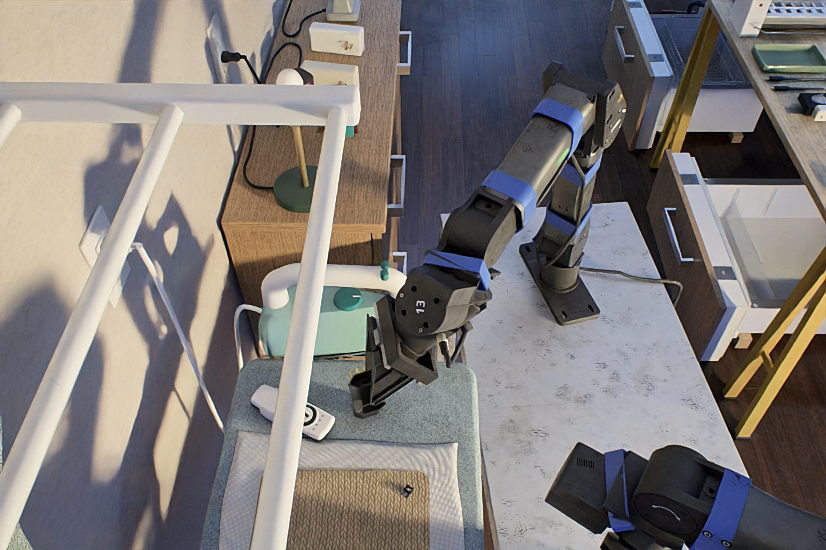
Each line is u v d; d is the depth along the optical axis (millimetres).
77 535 794
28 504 693
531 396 1053
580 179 945
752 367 1818
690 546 615
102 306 255
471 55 3167
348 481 863
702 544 584
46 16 711
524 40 3252
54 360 235
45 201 715
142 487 977
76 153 777
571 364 1092
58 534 752
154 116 338
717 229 2044
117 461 895
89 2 801
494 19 3384
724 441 1001
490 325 1144
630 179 2587
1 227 642
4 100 334
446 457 887
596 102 817
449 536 819
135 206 286
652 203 2410
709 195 2208
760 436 1878
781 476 1801
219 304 1330
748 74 1630
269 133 1474
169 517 1084
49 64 719
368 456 888
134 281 938
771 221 2355
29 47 682
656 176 2370
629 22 2710
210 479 1292
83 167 793
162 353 1043
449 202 2508
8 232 653
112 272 264
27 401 689
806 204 2317
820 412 1926
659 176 2339
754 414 1788
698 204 2117
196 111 335
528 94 2958
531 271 1213
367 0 1861
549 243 1092
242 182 1368
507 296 1185
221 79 1300
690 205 2105
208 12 1235
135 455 951
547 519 926
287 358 235
